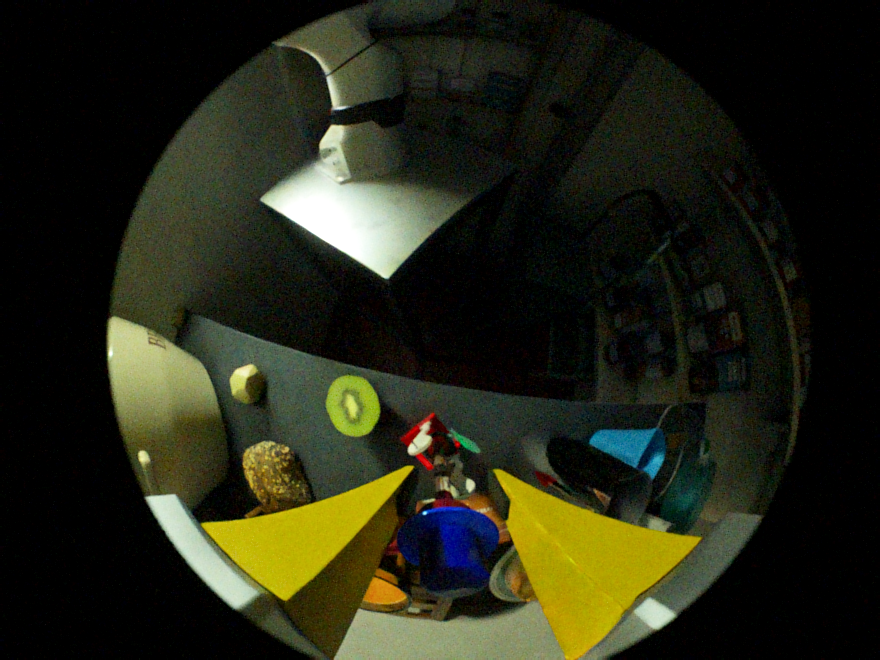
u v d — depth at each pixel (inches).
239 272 13.48
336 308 41.47
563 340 37.45
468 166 10.90
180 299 5.35
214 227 7.31
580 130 11.39
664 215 9.99
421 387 8.25
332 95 3.38
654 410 9.81
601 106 7.19
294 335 28.44
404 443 7.62
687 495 5.92
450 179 10.25
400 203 9.26
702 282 13.87
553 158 19.06
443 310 44.86
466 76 9.54
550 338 37.34
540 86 9.17
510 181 13.35
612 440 7.07
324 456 6.85
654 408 9.84
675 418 10.09
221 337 6.75
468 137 20.02
